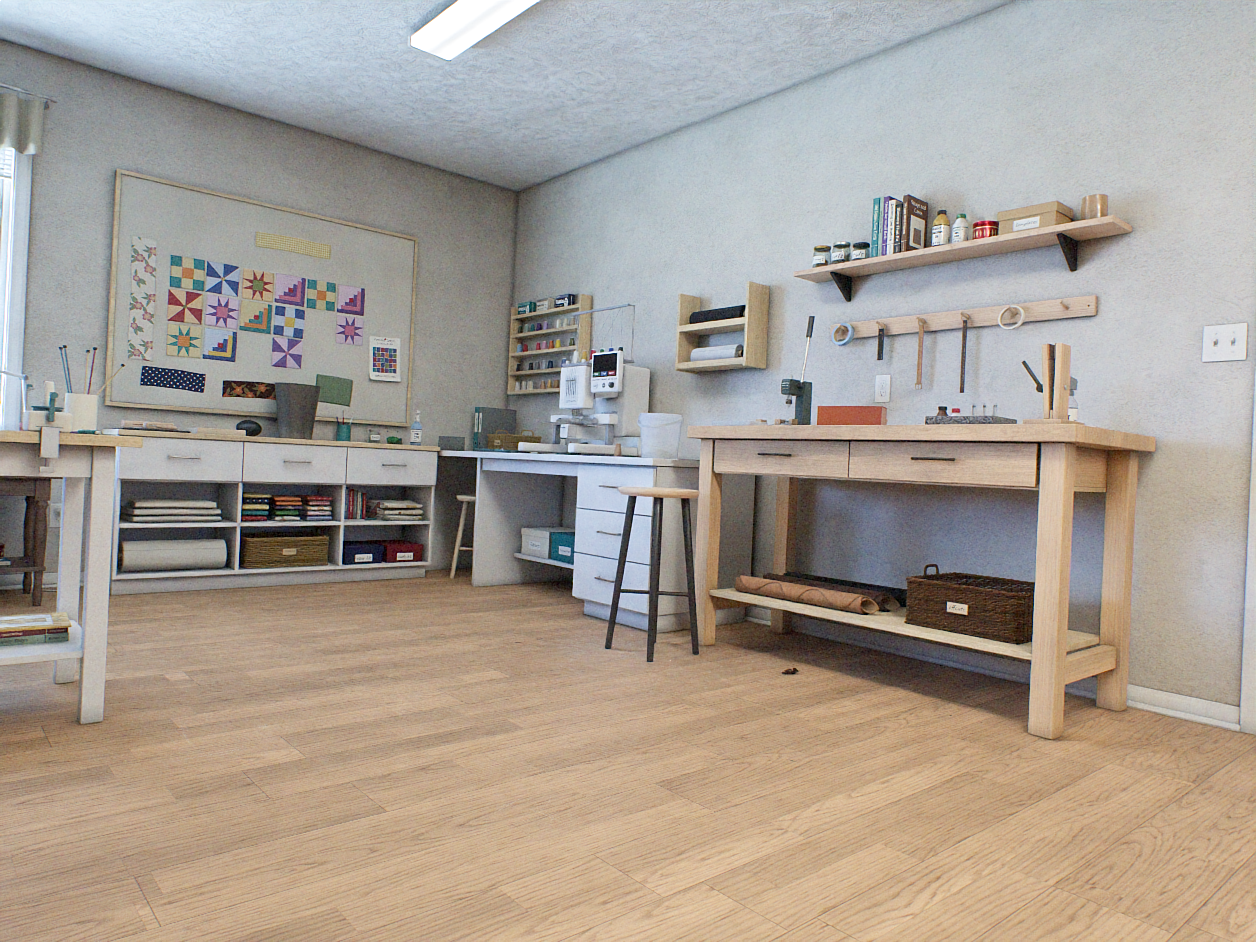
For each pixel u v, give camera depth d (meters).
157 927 1.263
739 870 1.529
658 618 3.663
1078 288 2.991
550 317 5.422
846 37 3.527
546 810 1.752
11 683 2.470
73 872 1.412
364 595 4.272
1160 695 2.745
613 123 4.532
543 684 2.736
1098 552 2.910
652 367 4.669
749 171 4.183
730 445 3.359
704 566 3.442
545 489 5.027
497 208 5.668
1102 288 2.931
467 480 5.488
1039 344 3.086
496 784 1.879
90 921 1.271
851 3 3.270
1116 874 1.584
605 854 1.567
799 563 3.865
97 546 2.152
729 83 3.998
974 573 3.240
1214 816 1.889
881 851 1.634
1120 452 2.751
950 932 1.354
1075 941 1.344
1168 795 2.006
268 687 2.554
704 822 1.729
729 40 3.597
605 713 2.451
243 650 3.002
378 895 1.384
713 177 4.369
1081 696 2.909
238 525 4.265
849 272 3.618
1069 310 2.993
